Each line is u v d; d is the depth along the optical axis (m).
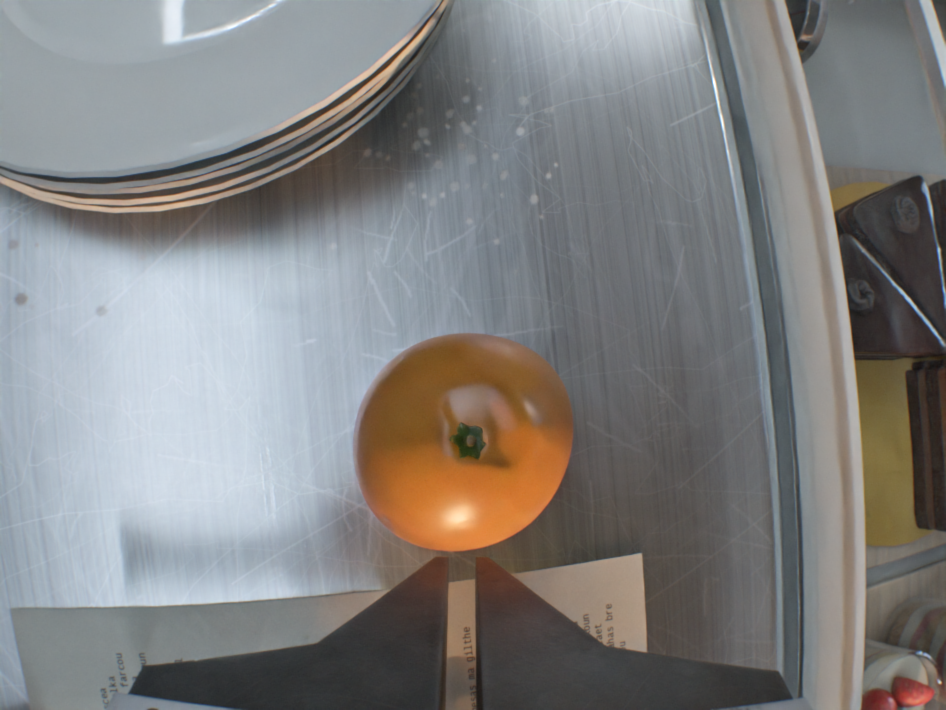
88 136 0.141
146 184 0.146
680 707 0.076
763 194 0.262
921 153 0.438
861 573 0.269
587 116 0.207
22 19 0.148
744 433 0.207
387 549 0.187
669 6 0.216
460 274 0.196
